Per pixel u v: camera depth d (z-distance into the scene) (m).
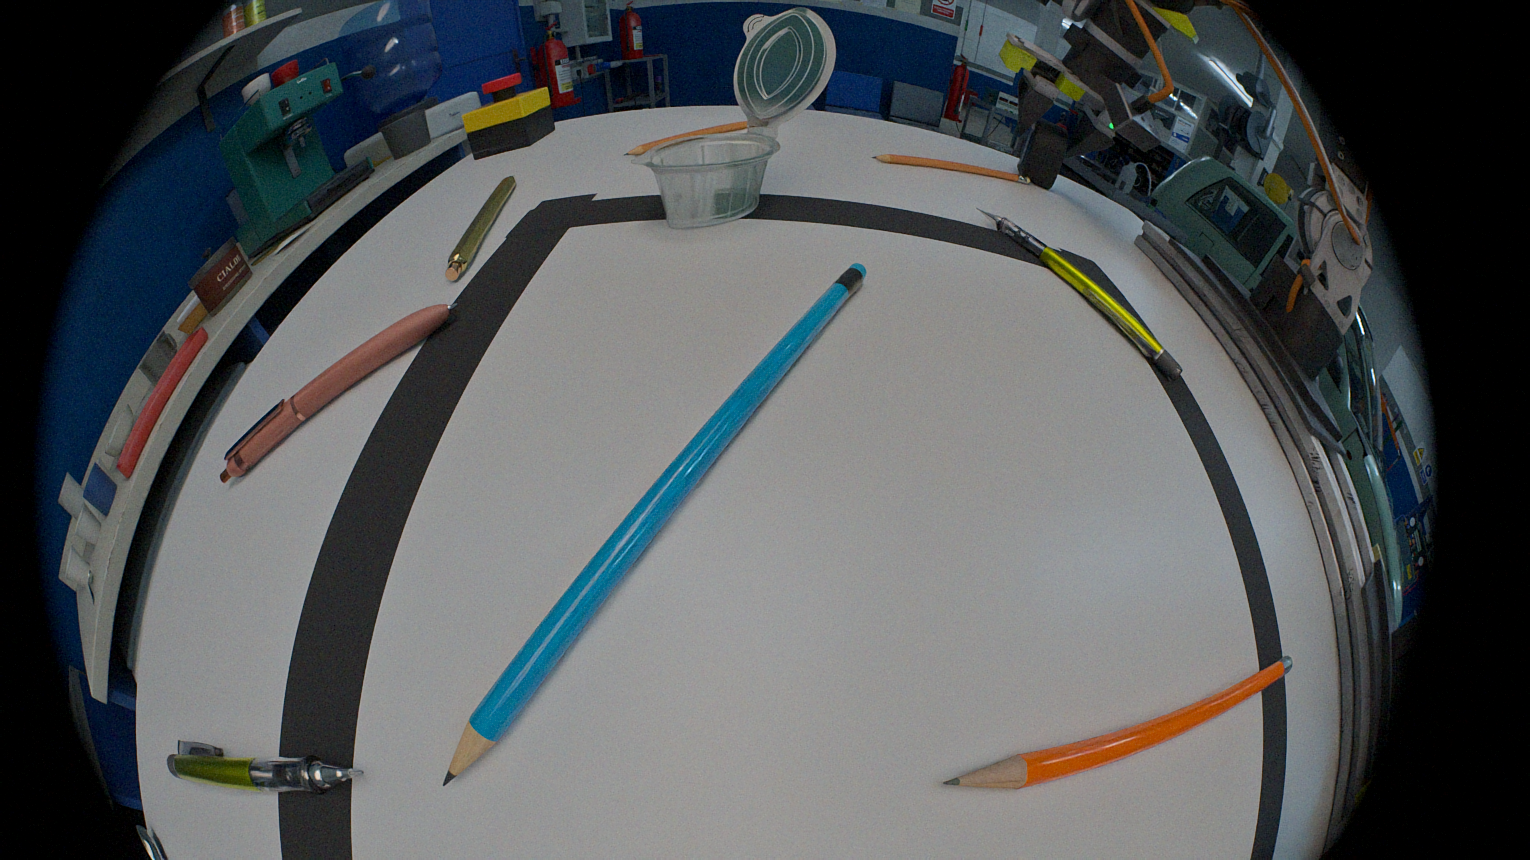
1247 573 0.075
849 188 0.194
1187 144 3.455
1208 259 0.168
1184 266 0.183
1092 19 0.091
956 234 0.171
